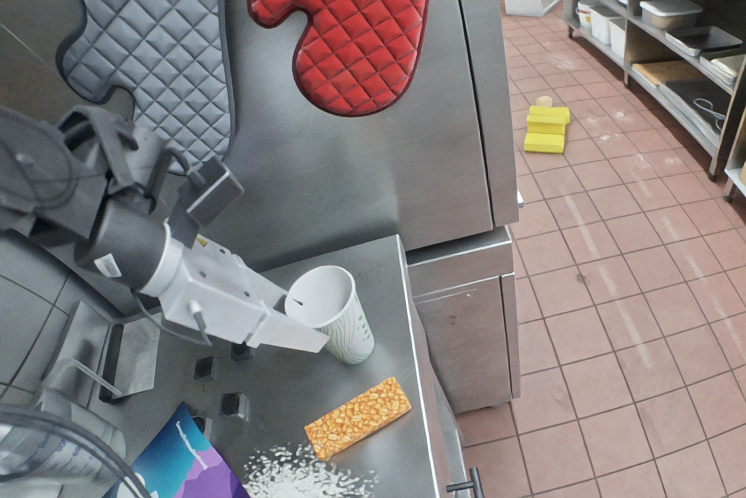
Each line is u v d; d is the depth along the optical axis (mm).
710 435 1178
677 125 2050
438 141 528
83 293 613
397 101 451
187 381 543
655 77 2035
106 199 231
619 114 2167
